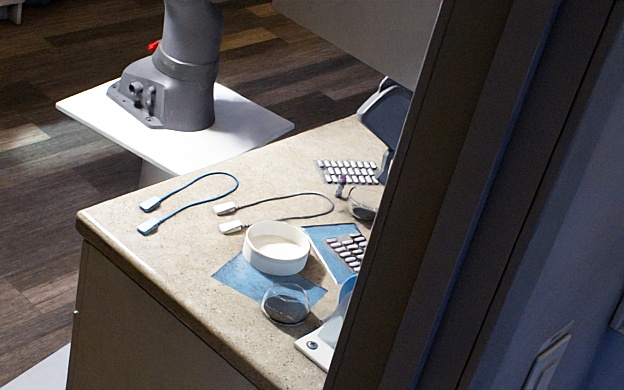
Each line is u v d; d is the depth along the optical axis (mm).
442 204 836
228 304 1436
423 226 872
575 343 1153
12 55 3793
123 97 1984
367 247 925
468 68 795
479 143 793
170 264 1483
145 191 1625
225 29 4392
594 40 716
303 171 1780
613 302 1187
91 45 3998
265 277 1506
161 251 1504
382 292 928
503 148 787
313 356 1371
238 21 4491
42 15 4125
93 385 1666
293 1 1120
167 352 1489
